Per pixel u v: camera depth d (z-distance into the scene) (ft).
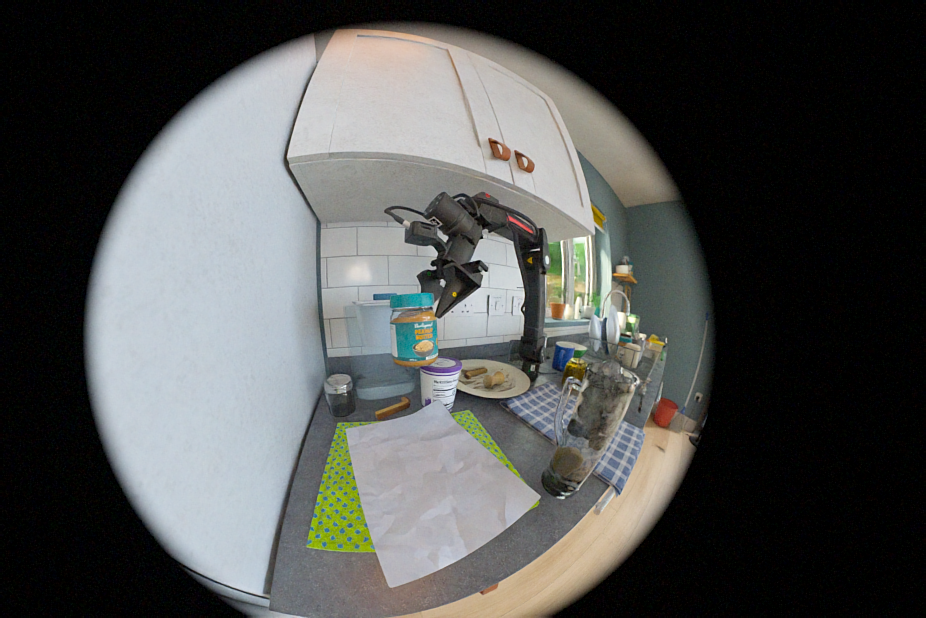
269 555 0.261
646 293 2.972
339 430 1.048
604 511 1.140
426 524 0.473
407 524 0.478
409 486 0.662
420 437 0.992
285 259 0.907
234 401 0.434
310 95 0.439
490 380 1.455
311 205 1.183
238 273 0.484
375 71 0.444
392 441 0.966
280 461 0.630
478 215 0.863
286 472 0.649
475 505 0.527
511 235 1.136
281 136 0.490
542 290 1.320
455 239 0.917
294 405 0.947
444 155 0.737
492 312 2.192
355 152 0.662
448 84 0.556
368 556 0.350
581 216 1.033
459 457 0.810
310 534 0.394
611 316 1.794
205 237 0.290
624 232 2.925
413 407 1.335
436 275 1.088
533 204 1.028
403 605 0.173
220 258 0.375
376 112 0.601
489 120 0.684
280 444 0.678
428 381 1.171
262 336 0.675
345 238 1.685
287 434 0.777
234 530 0.207
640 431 0.476
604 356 1.821
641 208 2.061
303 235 1.189
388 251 1.806
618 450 0.474
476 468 0.720
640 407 0.664
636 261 3.135
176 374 0.221
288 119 0.467
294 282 1.080
